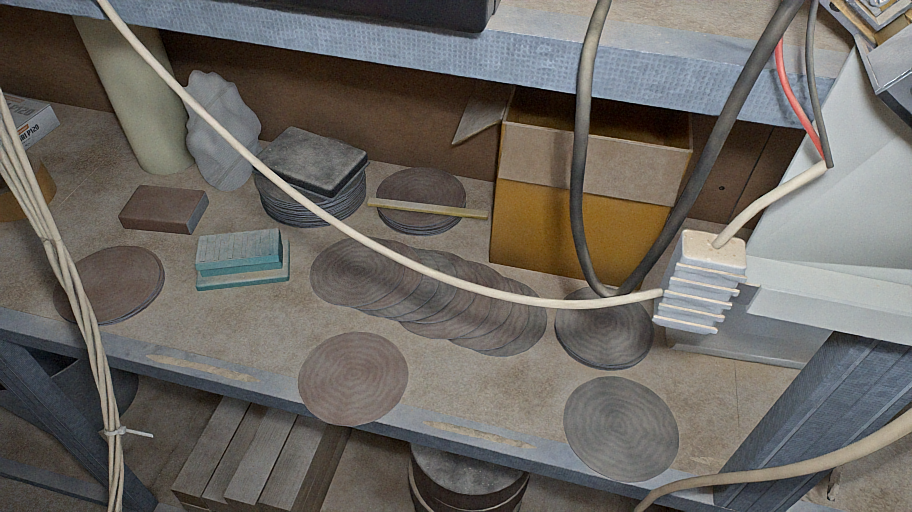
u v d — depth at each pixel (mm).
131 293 762
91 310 526
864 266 349
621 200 696
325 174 827
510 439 653
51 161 944
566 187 667
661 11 328
